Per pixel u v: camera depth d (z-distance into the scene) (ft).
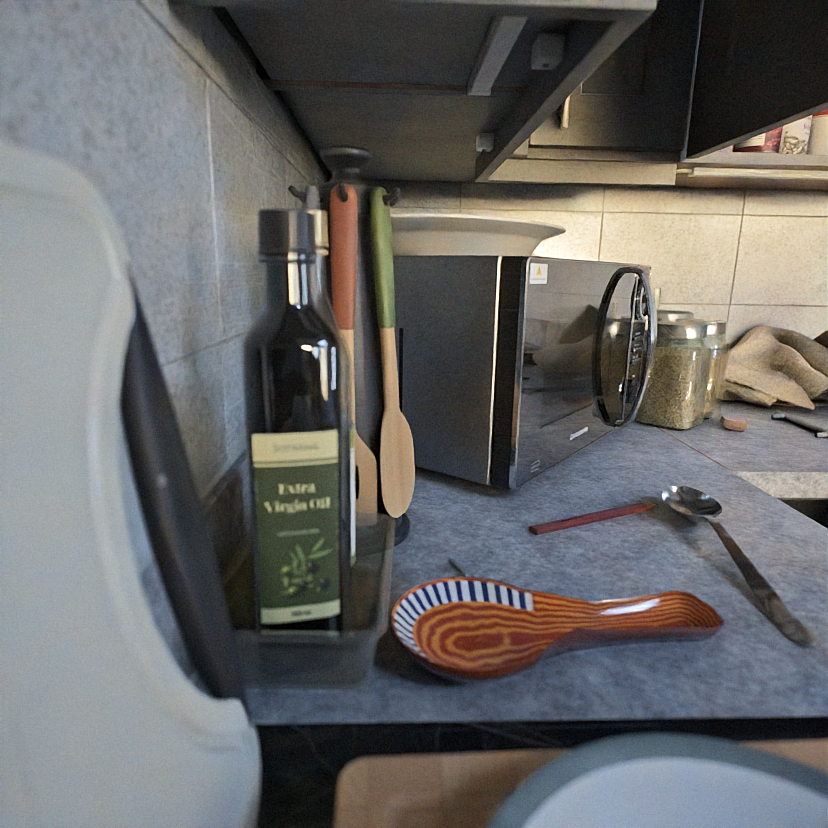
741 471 2.601
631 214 4.235
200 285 1.370
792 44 2.364
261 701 1.157
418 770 0.787
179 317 1.238
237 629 1.387
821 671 1.275
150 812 0.602
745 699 1.186
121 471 0.980
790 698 1.191
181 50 1.251
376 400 1.735
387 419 1.726
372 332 1.709
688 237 4.288
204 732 0.760
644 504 2.134
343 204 1.564
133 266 1.018
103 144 0.910
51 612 0.502
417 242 2.351
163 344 1.153
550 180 3.294
